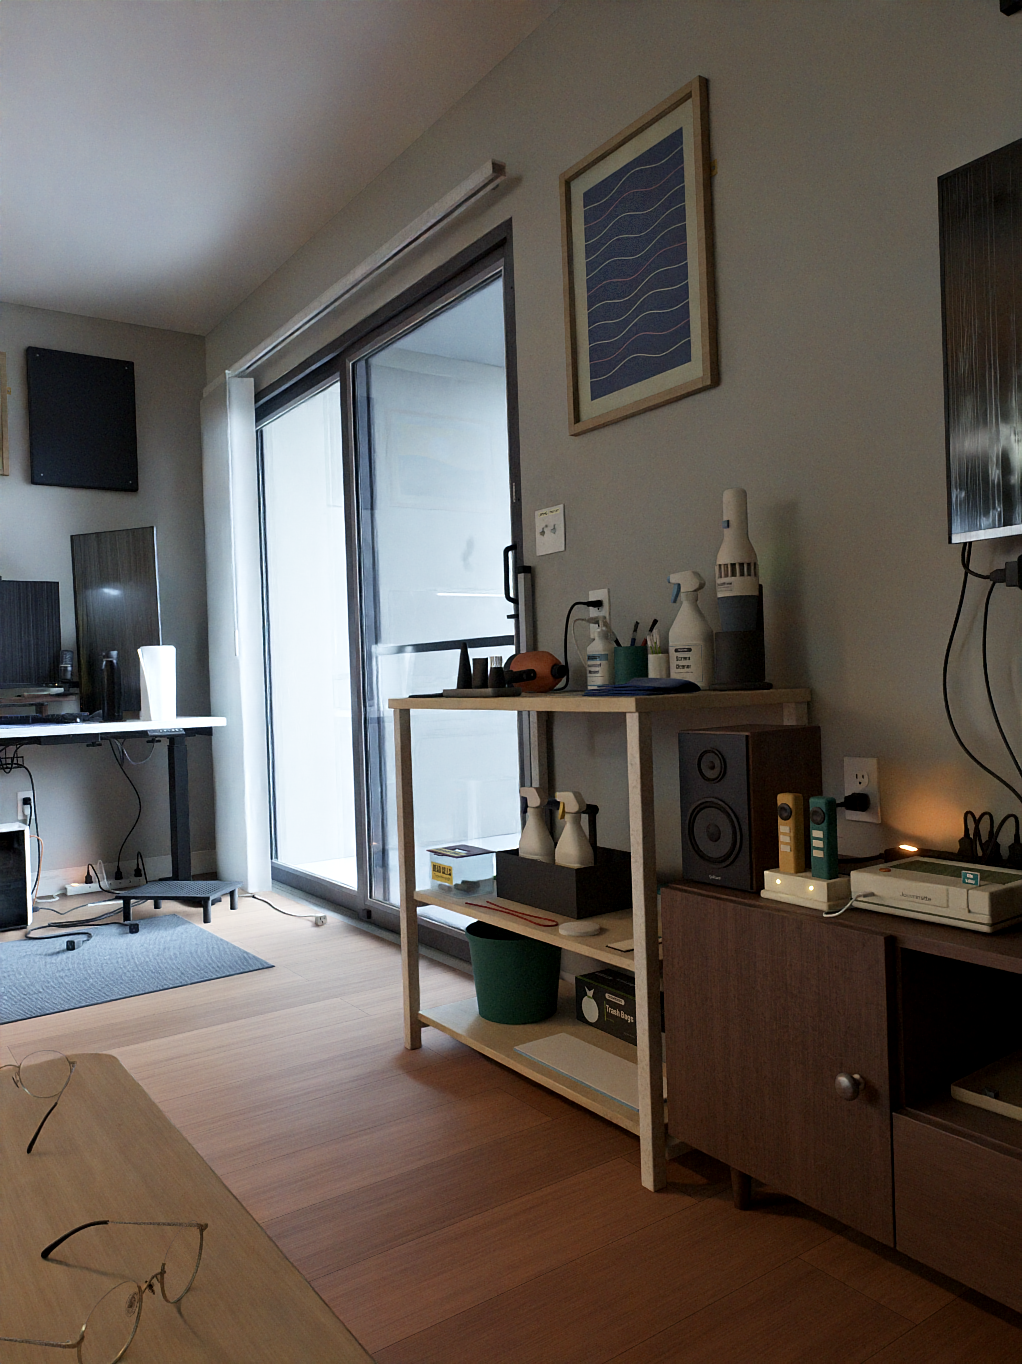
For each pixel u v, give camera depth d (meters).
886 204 1.690
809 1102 1.359
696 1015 1.530
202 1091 2.073
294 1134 1.861
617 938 1.805
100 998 2.707
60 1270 0.721
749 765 1.494
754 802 1.495
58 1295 0.691
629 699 1.603
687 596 1.971
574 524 2.404
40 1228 0.778
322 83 2.664
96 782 4.256
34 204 3.271
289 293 3.754
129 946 3.242
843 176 1.757
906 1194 1.241
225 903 3.865
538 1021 2.181
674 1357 1.221
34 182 3.131
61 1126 0.960
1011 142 1.513
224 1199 0.813
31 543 4.122
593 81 2.296
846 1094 1.271
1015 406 1.436
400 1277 1.404
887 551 1.709
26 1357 0.628
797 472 1.859
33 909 3.629
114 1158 0.891
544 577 2.508
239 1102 2.012
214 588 4.205
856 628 1.765
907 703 1.687
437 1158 1.749
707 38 2.007
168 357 4.453
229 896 3.991
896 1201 1.253
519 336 2.563
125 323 4.349
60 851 4.170
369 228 3.214
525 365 2.546
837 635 1.798
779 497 1.895
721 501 2.015
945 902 1.266
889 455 1.700
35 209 3.306
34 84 2.627
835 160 1.770
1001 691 1.553
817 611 1.832
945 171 1.601
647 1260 1.425
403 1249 1.473
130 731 3.877
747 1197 1.549
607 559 2.308
